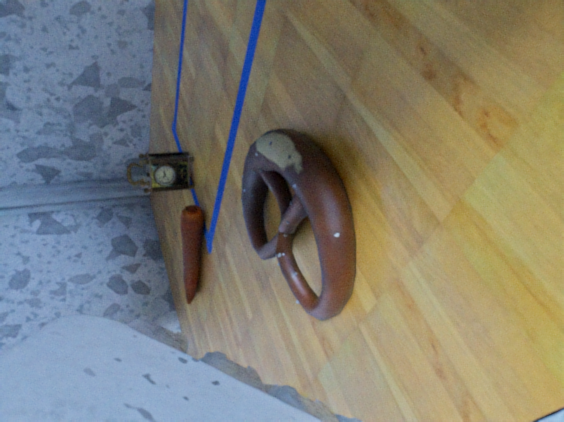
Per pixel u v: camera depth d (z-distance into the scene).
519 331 0.143
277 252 0.264
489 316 0.153
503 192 0.143
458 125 0.157
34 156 0.770
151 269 0.803
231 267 0.431
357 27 0.205
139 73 0.723
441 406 0.180
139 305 0.749
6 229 0.780
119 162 0.852
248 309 0.397
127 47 0.682
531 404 0.141
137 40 0.679
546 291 0.133
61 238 0.797
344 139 0.225
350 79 0.215
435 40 0.162
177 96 0.571
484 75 0.145
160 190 0.518
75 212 0.845
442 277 0.172
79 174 0.838
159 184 0.515
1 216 0.795
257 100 0.325
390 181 0.195
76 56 0.663
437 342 0.178
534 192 0.133
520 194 0.137
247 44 0.332
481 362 0.159
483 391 0.159
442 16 0.158
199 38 0.449
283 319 0.324
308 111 0.257
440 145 0.166
